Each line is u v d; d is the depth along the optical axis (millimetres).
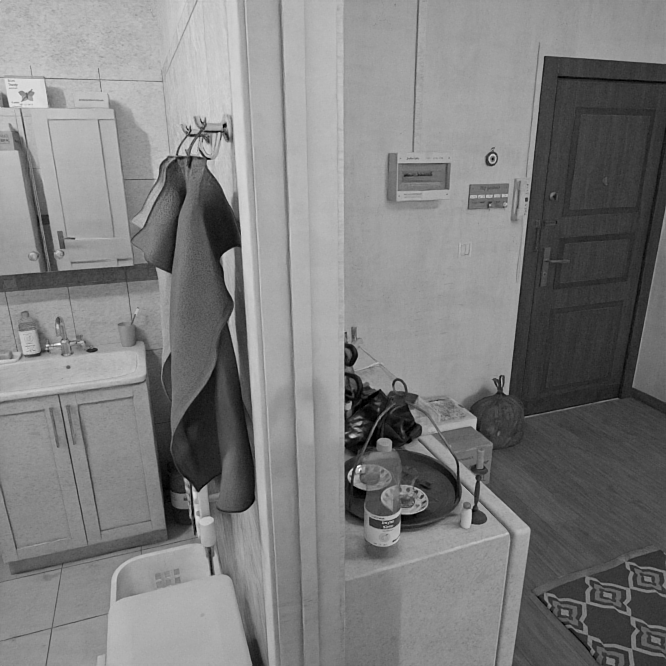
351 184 2695
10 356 2323
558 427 3471
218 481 1942
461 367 3285
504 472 2992
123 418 2199
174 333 880
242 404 999
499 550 1261
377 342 3027
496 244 3099
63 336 2354
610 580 2223
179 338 877
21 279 2320
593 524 2569
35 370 2331
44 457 2138
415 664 1284
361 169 2689
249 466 970
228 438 949
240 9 676
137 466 2284
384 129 2667
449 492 1402
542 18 2772
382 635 1214
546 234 3199
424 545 1219
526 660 1885
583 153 3105
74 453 2166
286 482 909
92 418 2156
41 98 2070
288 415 871
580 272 3370
